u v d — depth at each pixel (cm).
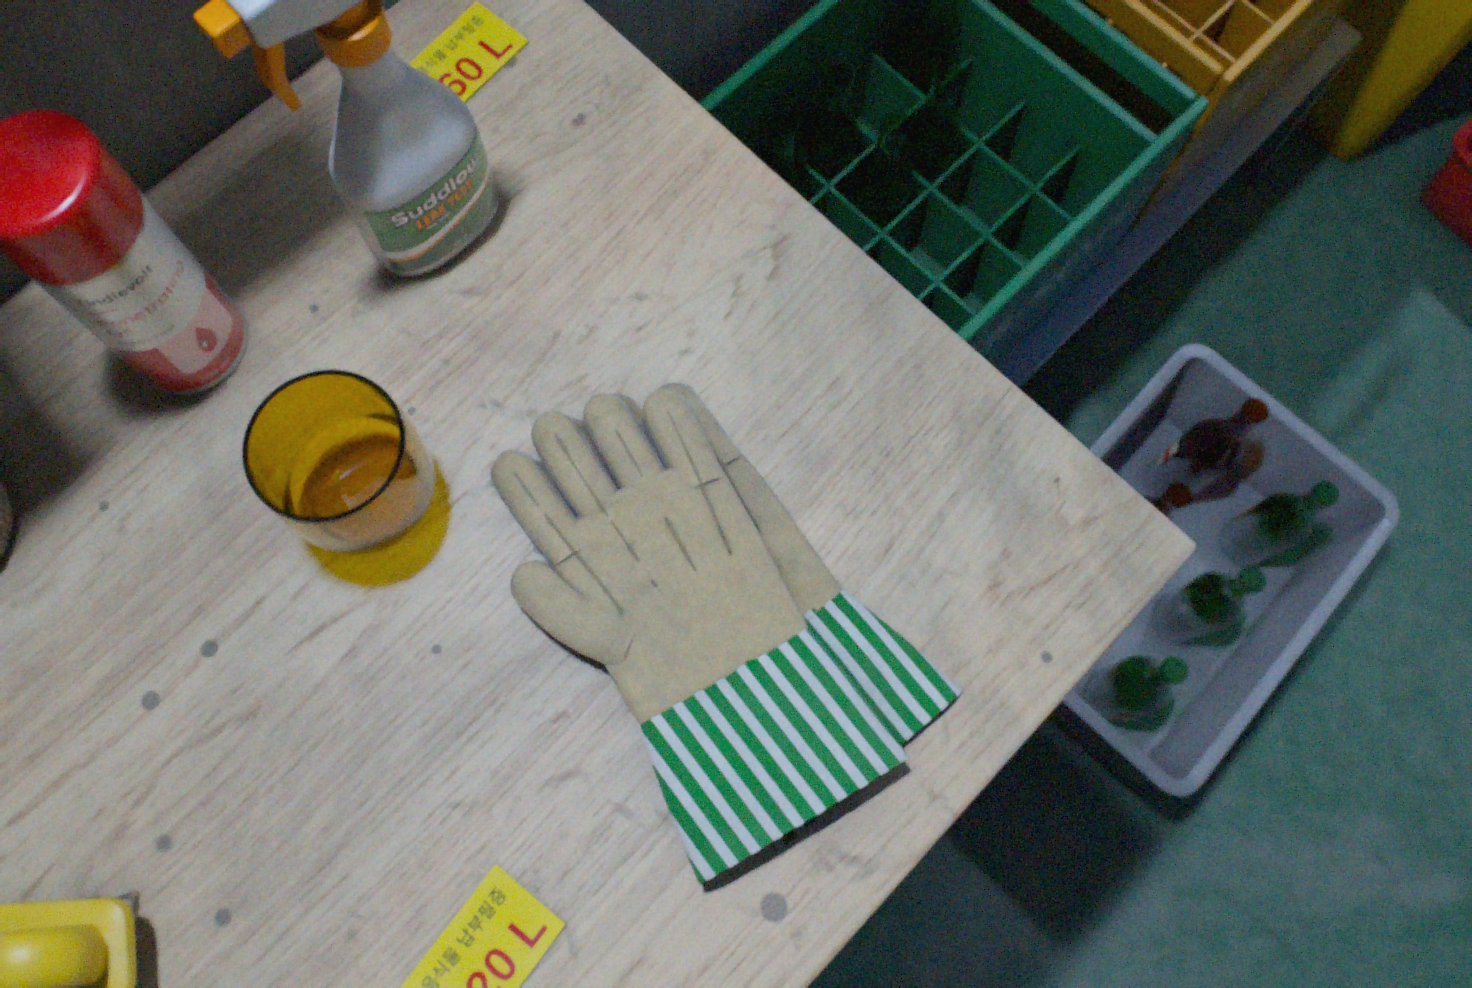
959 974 134.9
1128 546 62.7
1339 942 136.3
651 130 70.8
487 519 62.7
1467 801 141.7
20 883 56.3
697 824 55.6
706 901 56.6
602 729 59.2
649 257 68.0
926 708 59.0
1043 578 62.1
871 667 59.5
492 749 58.8
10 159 49.4
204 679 59.8
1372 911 137.4
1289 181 170.1
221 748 58.7
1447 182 162.1
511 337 66.2
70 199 48.8
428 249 65.0
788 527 62.4
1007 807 141.0
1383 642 148.1
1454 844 140.0
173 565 61.7
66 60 58.8
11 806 57.5
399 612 61.0
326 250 67.9
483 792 58.1
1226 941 136.3
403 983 55.1
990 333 105.8
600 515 60.3
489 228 68.5
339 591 61.3
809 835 57.7
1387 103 157.5
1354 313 163.3
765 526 62.2
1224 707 133.6
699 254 68.1
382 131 56.5
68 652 60.1
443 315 66.6
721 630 58.3
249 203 68.8
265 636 60.5
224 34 46.3
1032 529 62.9
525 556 62.1
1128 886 138.3
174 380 63.1
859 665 59.5
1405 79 152.5
